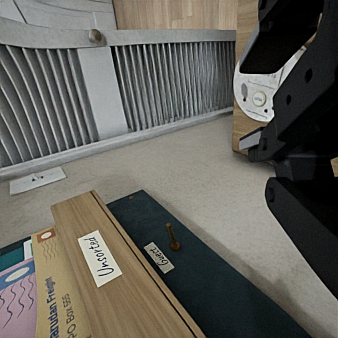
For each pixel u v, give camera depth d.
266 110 0.370
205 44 0.852
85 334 0.172
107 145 0.630
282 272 0.249
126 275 0.202
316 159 0.072
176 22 1.651
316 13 0.081
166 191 0.418
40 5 2.049
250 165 0.488
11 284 0.231
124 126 0.740
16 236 0.335
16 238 0.331
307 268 0.251
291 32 0.088
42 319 0.186
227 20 1.295
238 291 0.221
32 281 0.230
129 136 0.696
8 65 0.541
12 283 0.232
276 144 0.071
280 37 0.090
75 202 0.315
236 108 0.471
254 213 0.345
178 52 0.840
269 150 0.077
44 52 0.579
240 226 0.321
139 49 0.714
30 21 2.035
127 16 2.189
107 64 0.660
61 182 0.481
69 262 0.220
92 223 0.271
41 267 0.230
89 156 0.602
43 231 0.281
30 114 0.585
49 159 0.560
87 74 0.635
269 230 0.310
